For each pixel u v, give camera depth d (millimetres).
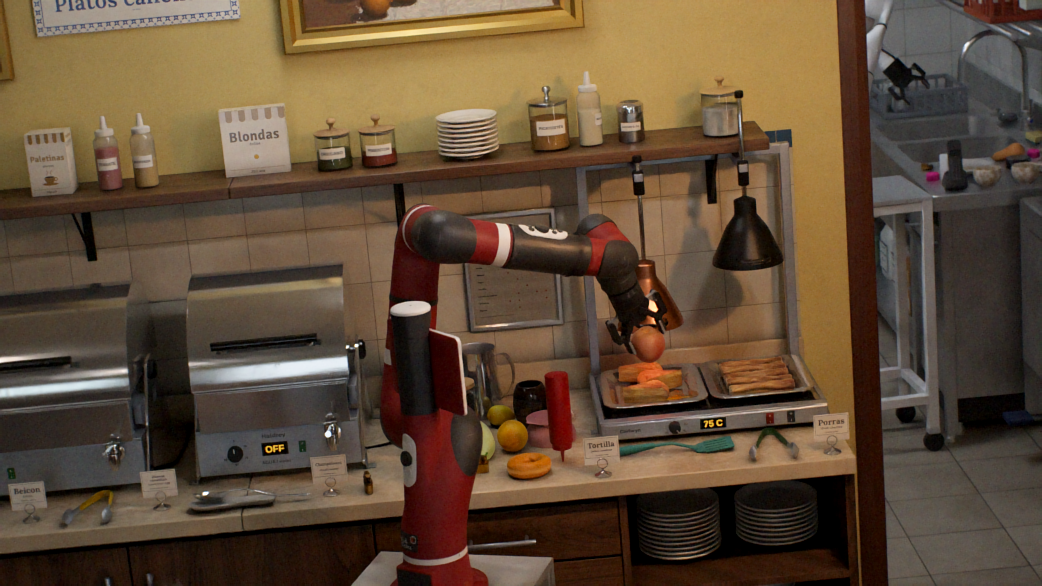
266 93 5004
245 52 4977
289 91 5005
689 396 4869
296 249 5103
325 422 4691
